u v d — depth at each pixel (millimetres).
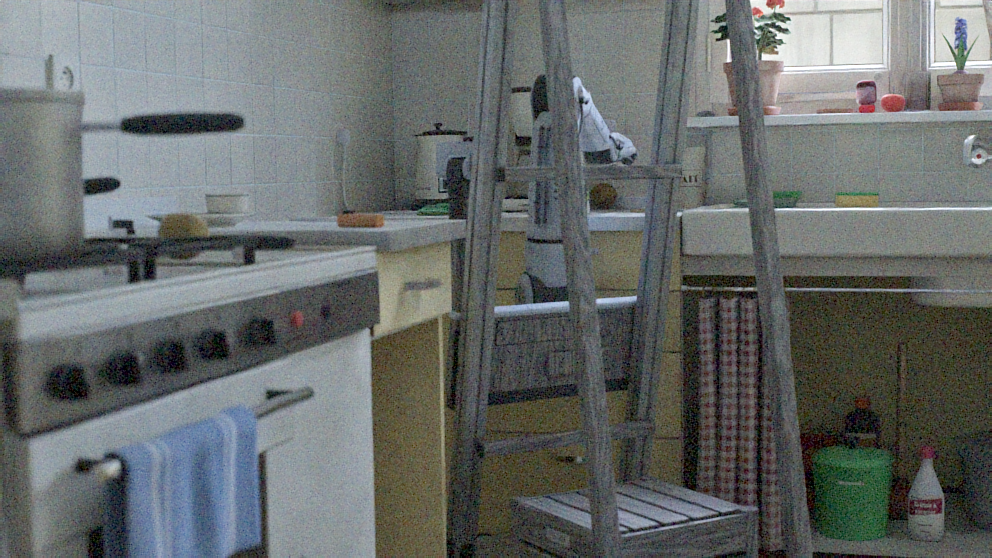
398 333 2513
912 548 2980
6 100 1309
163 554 1360
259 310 1696
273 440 1736
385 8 3759
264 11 3037
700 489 3036
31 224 1335
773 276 2498
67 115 1374
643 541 2387
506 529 3219
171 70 2647
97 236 1946
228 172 2880
